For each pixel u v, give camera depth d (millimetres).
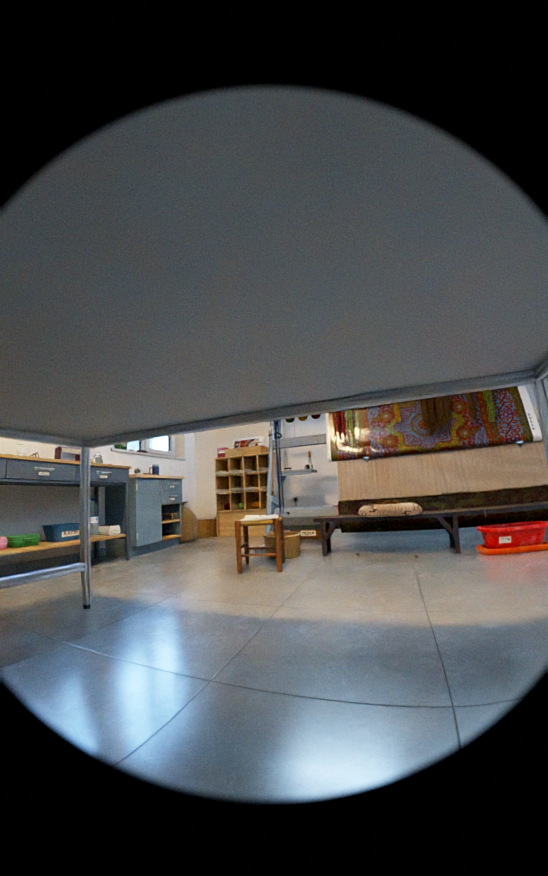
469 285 454
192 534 3509
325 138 237
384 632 998
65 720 562
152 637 1058
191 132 224
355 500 2607
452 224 335
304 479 3814
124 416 1090
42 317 466
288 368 759
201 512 4268
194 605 1400
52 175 236
